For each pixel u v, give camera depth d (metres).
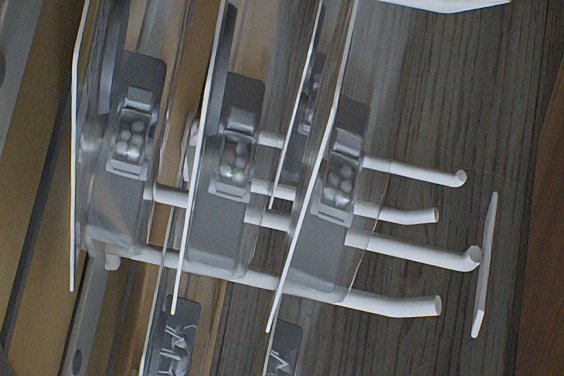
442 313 0.894
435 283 0.902
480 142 0.941
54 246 0.425
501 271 0.906
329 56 0.409
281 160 0.559
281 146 0.623
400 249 0.434
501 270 0.906
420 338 0.888
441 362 0.882
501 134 0.944
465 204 0.924
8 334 0.390
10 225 0.372
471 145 0.941
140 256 0.478
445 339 0.888
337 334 0.888
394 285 0.901
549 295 0.754
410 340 0.887
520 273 0.906
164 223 0.621
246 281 0.474
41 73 0.381
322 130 0.335
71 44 0.409
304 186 0.368
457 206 0.923
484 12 0.980
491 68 0.963
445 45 0.970
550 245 0.783
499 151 0.939
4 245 0.369
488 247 0.426
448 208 0.923
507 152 0.939
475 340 0.888
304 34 0.971
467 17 0.979
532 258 0.869
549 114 0.890
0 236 0.364
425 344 0.886
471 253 0.429
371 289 0.900
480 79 0.960
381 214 0.652
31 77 0.371
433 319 0.893
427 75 0.960
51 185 0.410
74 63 0.319
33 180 0.389
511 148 0.940
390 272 0.905
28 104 0.372
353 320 0.892
